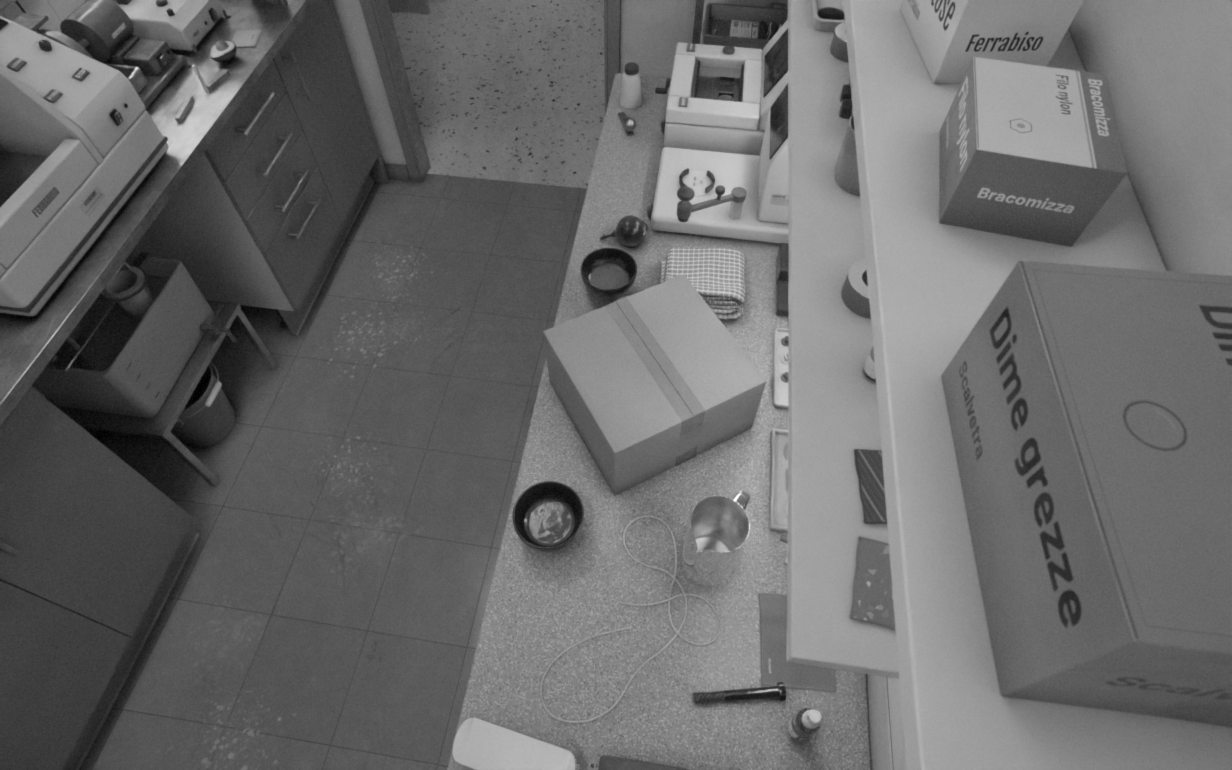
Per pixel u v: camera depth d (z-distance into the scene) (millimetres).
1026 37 620
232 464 2316
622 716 1053
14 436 1453
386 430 2388
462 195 3053
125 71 1904
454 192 3065
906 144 605
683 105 1695
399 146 2971
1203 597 275
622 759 990
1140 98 583
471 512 2218
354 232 2929
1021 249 534
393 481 2280
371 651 1979
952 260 528
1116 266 523
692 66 1798
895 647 657
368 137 2865
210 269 2365
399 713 1887
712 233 1601
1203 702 319
